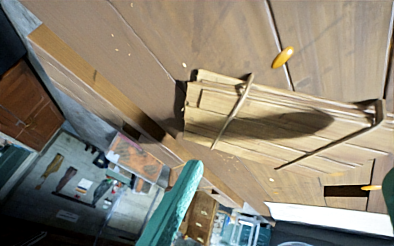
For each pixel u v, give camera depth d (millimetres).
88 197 3041
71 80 105
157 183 3854
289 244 205
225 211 2297
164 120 104
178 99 81
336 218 136
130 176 2008
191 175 72
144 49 62
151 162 1537
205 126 77
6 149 1867
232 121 66
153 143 148
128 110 121
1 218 2324
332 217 137
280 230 209
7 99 1054
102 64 79
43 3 62
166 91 79
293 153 69
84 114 1636
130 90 89
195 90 61
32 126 1409
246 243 3031
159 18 50
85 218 3005
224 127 70
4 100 1038
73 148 2884
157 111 98
